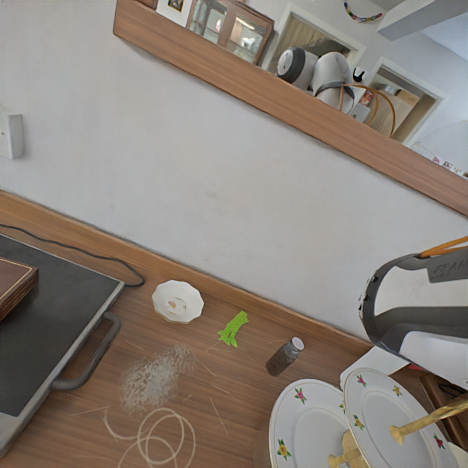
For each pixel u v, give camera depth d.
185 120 0.431
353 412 0.323
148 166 0.483
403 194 0.454
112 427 0.340
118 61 0.397
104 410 0.350
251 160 0.454
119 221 0.558
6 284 0.356
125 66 0.399
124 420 0.351
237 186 0.483
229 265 0.587
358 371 0.382
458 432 0.589
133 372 0.403
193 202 0.512
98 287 0.452
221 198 0.500
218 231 0.542
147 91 0.414
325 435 0.433
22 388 0.303
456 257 0.168
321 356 0.597
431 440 0.342
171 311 0.515
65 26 0.381
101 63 0.401
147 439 0.345
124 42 0.383
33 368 0.323
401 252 0.516
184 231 0.552
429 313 0.167
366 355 0.505
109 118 0.444
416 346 0.214
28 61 0.412
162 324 0.490
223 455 0.367
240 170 0.466
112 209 0.544
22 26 0.387
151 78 0.404
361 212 0.481
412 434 0.343
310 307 0.628
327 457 0.406
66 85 0.424
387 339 0.227
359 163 0.435
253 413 0.430
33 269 0.390
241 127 0.427
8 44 0.402
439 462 0.321
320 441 0.421
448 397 0.671
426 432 0.349
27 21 0.383
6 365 0.314
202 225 0.538
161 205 0.524
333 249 0.532
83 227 0.537
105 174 0.502
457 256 0.168
